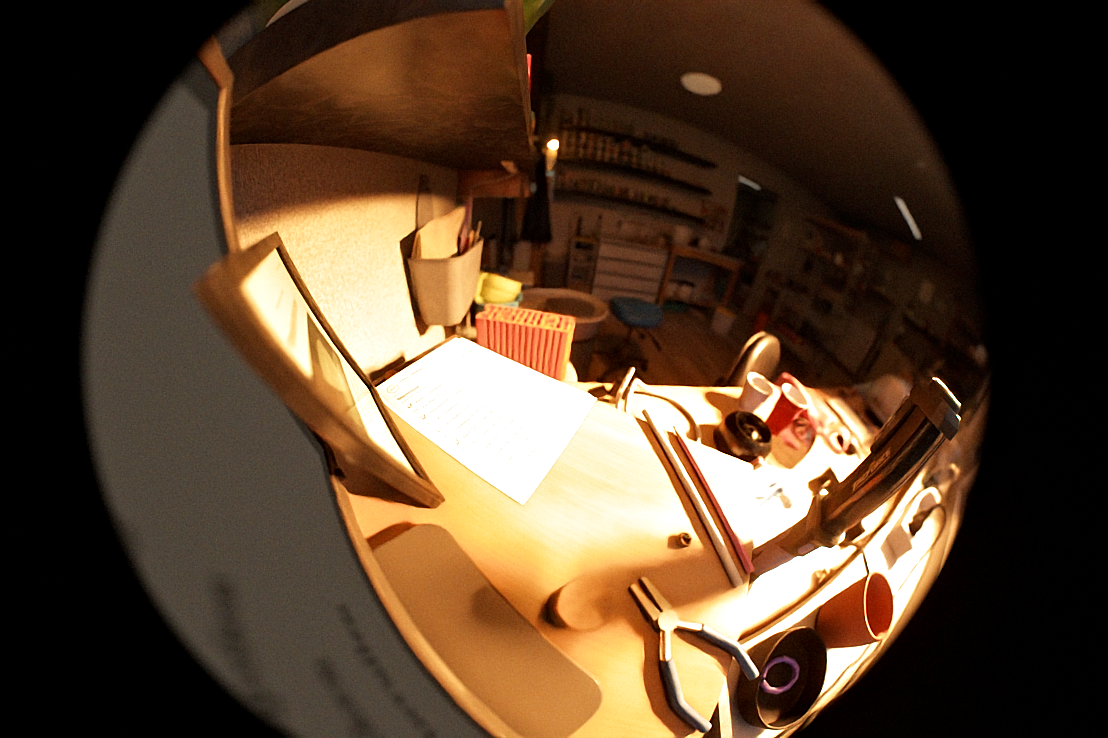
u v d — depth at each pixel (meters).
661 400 0.529
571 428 0.247
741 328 2.878
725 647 0.071
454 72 0.098
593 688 0.064
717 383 0.789
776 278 2.845
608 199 2.439
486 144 0.337
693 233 2.801
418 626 0.089
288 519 0.054
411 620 0.083
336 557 0.070
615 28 0.715
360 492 0.165
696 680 0.059
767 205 3.975
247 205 0.120
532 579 0.132
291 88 0.055
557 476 0.203
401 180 0.408
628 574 0.134
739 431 0.372
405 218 0.465
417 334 0.620
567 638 0.098
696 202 2.559
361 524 0.143
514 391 0.285
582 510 0.178
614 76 1.371
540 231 2.763
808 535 0.126
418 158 0.422
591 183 2.368
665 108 1.767
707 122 1.736
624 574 0.134
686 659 0.074
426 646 0.070
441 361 0.318
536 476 0.201
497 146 0.354
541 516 0.172
